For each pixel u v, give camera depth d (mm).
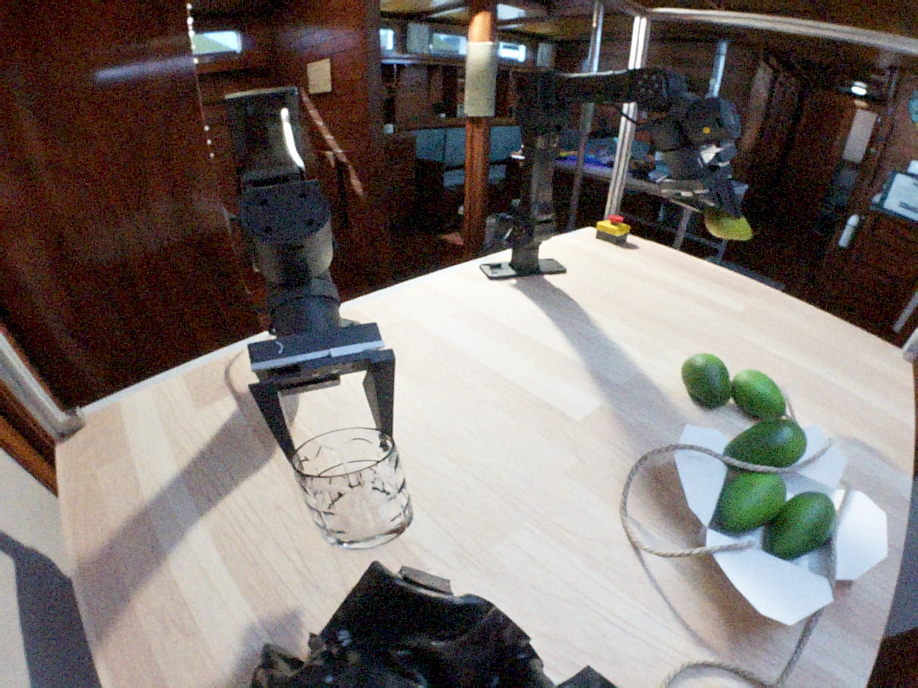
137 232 795
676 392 593
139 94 619
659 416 550
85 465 424
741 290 911
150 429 490
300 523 401
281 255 259
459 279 875
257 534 384
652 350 682
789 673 249
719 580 348
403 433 516
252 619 307
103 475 417
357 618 305
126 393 550
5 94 430
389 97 2851
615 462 484
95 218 706
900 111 1757
